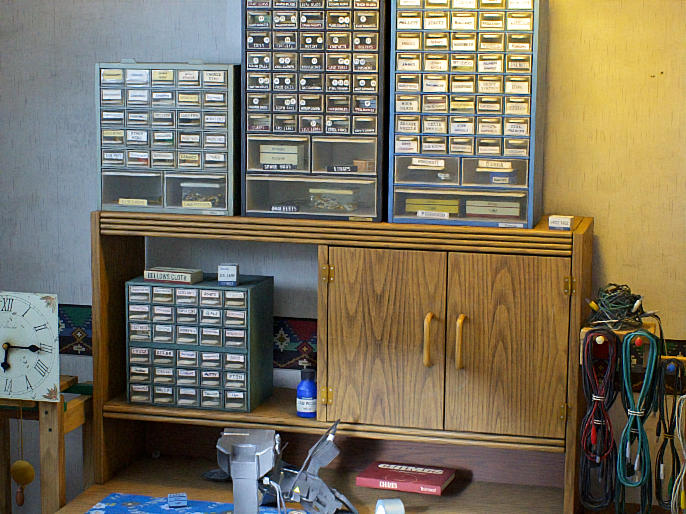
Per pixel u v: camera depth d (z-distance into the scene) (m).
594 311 3.026
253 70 3.116
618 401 3.307
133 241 3.423
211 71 3.199
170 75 3.162
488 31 2.984
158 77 3.169
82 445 3.399
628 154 3.222
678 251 3.227
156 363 3.284
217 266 3.492
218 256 3.488
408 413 3.117
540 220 3.159
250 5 3.095
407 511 3.154
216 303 3.257
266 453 2.480
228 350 3.224
